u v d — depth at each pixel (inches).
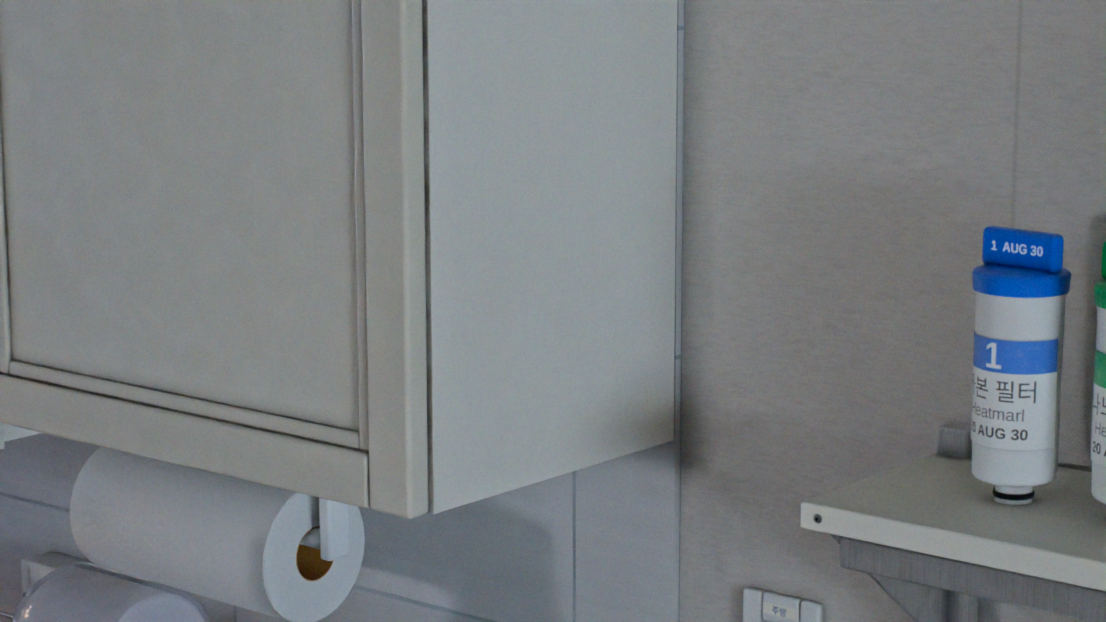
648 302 72.99
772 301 72.17
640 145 71.75
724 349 73.56
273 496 75.20
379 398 66.18
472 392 67.34
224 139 69.10
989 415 61.67
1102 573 57.55
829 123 69.97
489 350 67.68
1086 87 64.71
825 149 70.19
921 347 69.15
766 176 71.64
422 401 65.93
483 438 67.94
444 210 65.55
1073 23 64.67
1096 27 64.27
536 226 68.57
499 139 66.91
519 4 66.86
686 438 74.99
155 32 70.26
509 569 80.09
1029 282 60.57
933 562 60.67
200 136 69.72
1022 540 59.27
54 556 94.47
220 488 76.46
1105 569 57.48
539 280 68.96
